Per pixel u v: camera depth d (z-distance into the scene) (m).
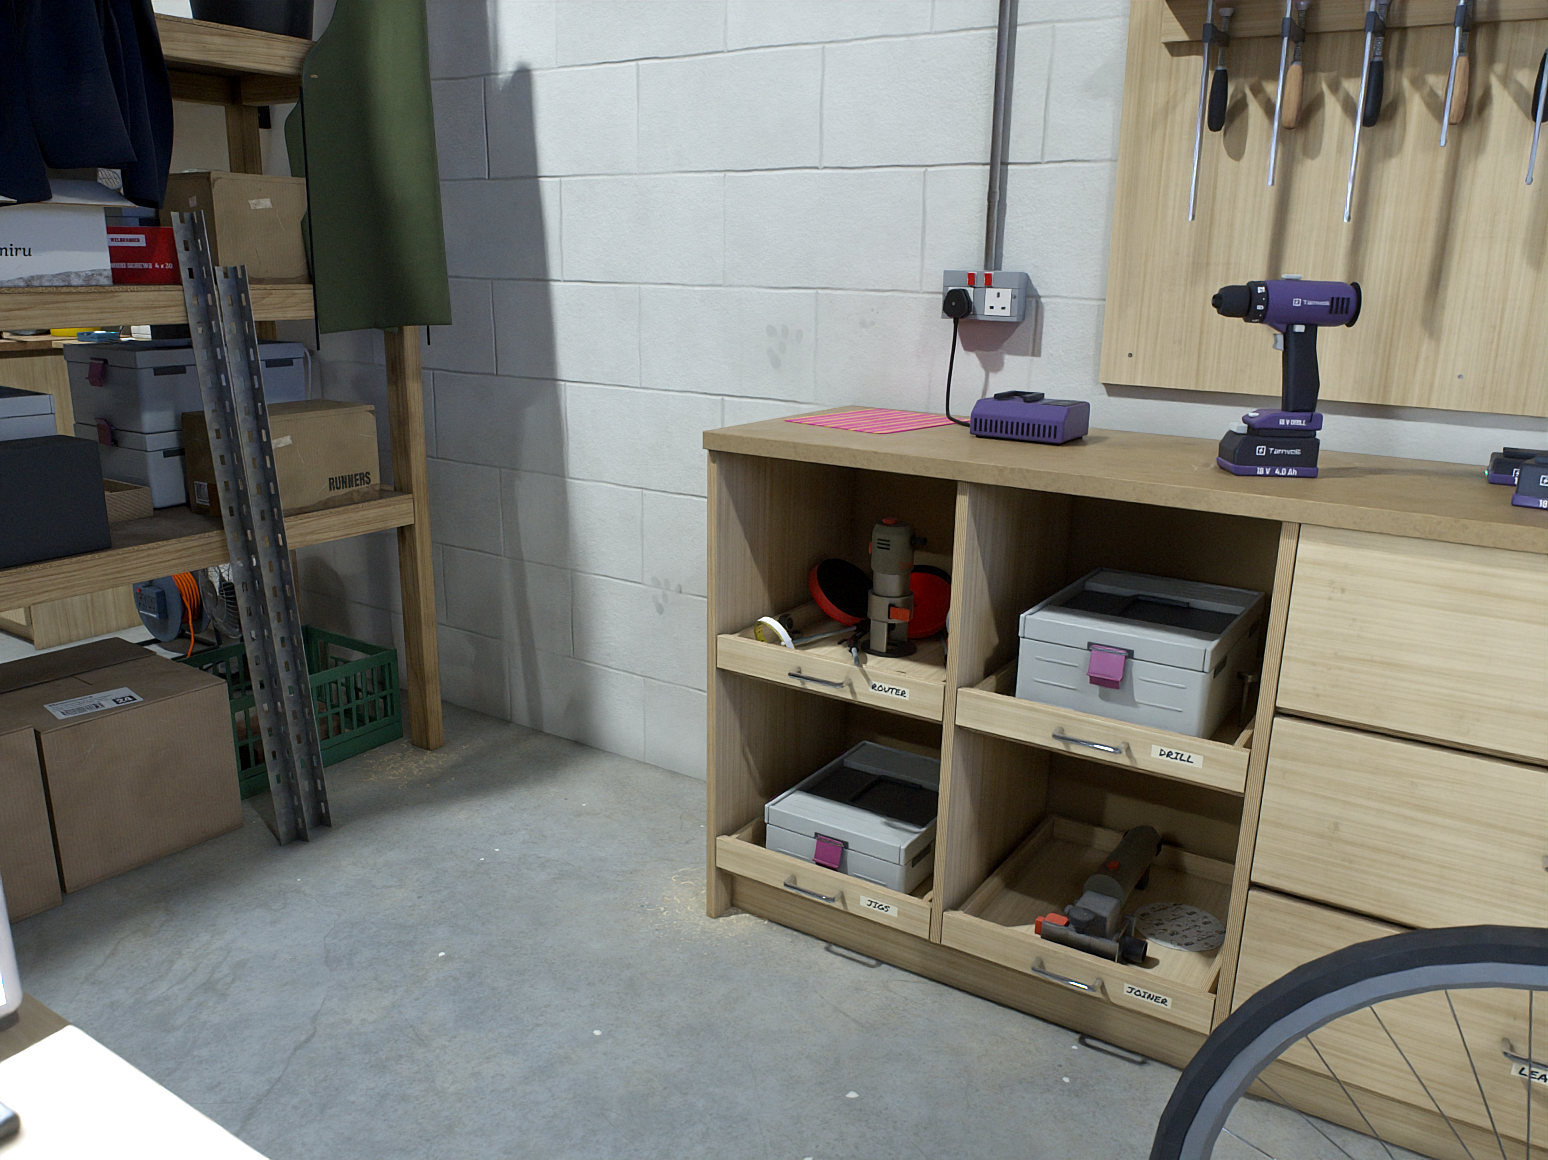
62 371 3.451
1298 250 1.812
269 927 2.098
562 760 2.834
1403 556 1.410
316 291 2.395
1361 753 1.484
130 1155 0.607
